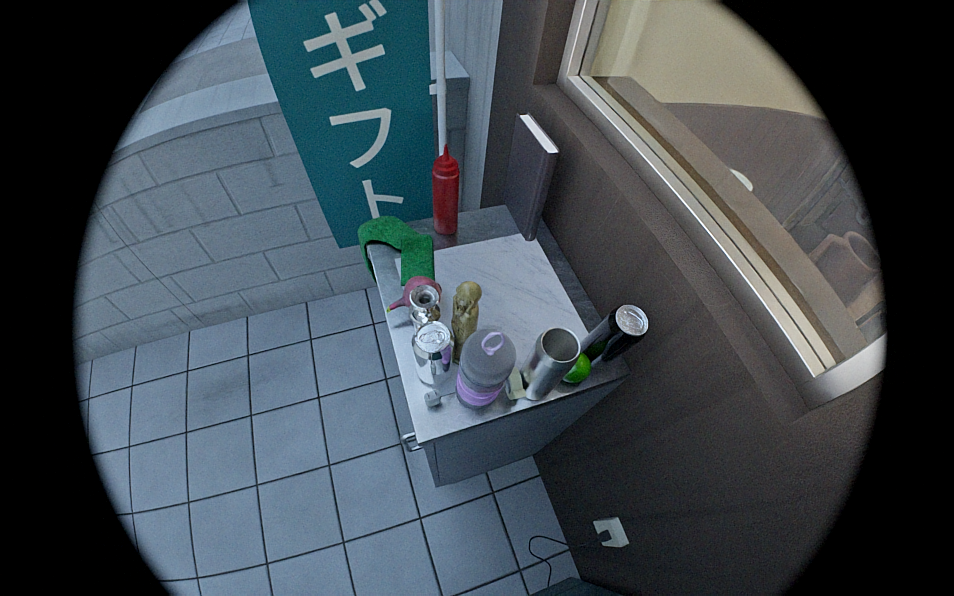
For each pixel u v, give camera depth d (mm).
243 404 1466
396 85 790
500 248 797
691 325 509
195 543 1177
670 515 655
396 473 1392
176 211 1092
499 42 826
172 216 1100
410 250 752
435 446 638
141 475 1263
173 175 987
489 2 808
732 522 500
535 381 555
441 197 713
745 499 469
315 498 1317
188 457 1331
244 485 1308
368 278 1752
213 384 1495
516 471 1435
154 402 1422
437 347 526
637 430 706
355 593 1170
